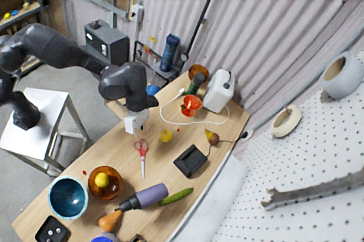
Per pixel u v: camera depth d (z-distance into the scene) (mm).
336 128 229
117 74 505
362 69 201
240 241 262
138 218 637
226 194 434
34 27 314
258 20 747
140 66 521
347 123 203
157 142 856
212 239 352
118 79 505
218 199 421
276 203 232
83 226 543
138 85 540
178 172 803
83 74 1997
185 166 766
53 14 1737
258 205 311
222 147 954
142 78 537
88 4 1494
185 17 1004
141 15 1175
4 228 791
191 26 1026
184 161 812
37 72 1781
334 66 283
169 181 767
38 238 427
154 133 877
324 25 531
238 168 490
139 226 619
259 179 393
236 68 1048
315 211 165
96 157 720
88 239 520
